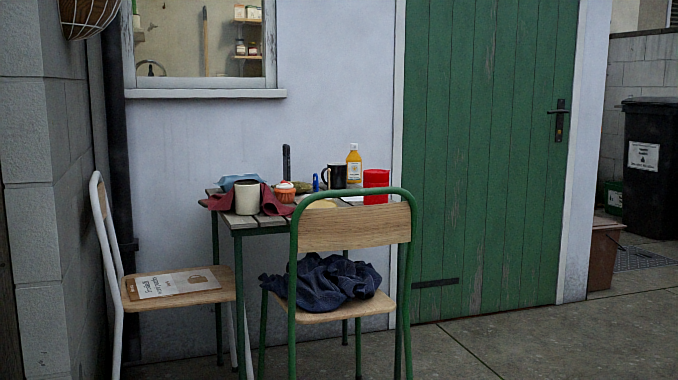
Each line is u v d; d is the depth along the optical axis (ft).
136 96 6.667
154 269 7.231
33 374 4.163
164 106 6.914
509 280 9.099
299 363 7.472
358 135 7.809
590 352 7.800
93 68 6.580
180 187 7.152
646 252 12.544
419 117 8.055
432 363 7.490
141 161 6.942
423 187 8.281
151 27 12.998
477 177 8.551
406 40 7.780
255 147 7.372
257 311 7.793
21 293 4.036
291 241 4.892
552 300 9.471
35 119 3.866
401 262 6.085
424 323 8.753
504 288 9.096
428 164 8.238
